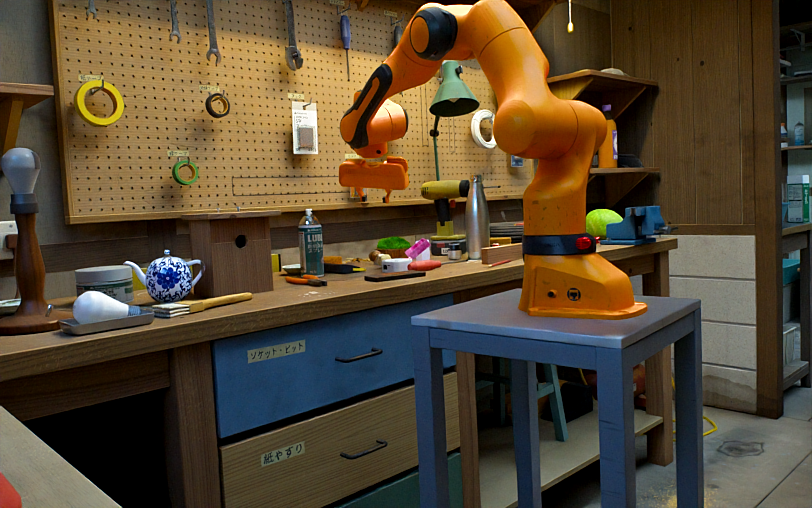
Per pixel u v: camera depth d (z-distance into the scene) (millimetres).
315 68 1976
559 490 2251
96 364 1052
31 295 1115
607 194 3184
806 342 3202
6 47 1449
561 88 2800
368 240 2174
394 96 2197
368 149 1765
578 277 1124
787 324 4653
